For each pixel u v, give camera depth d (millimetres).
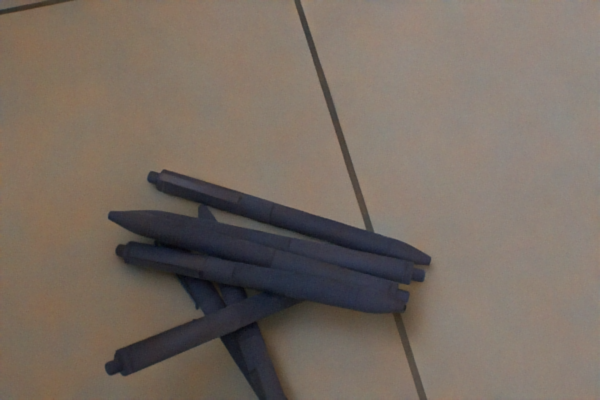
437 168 582
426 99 600
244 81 601
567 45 619
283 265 523
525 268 559
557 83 608
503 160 586
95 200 567
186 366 530
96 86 596
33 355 530
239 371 530
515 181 580
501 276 557
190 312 542
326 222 555
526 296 552
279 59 608
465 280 555
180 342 492
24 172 572
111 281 548
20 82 596
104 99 593
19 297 542
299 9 623
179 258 531
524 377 534
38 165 574
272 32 615
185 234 528
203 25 616
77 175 573
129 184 571
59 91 594
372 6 626
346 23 620
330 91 600
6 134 582
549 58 615
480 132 593
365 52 612
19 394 521
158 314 541
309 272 522
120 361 480
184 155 580
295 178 576
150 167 576
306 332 540
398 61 610
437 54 613
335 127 591
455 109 598
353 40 615
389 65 609
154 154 580
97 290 546
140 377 527
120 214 533
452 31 620
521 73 610
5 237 556
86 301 543
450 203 573
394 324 544
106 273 550
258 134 587
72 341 534
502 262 560
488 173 582
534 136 593
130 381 526
